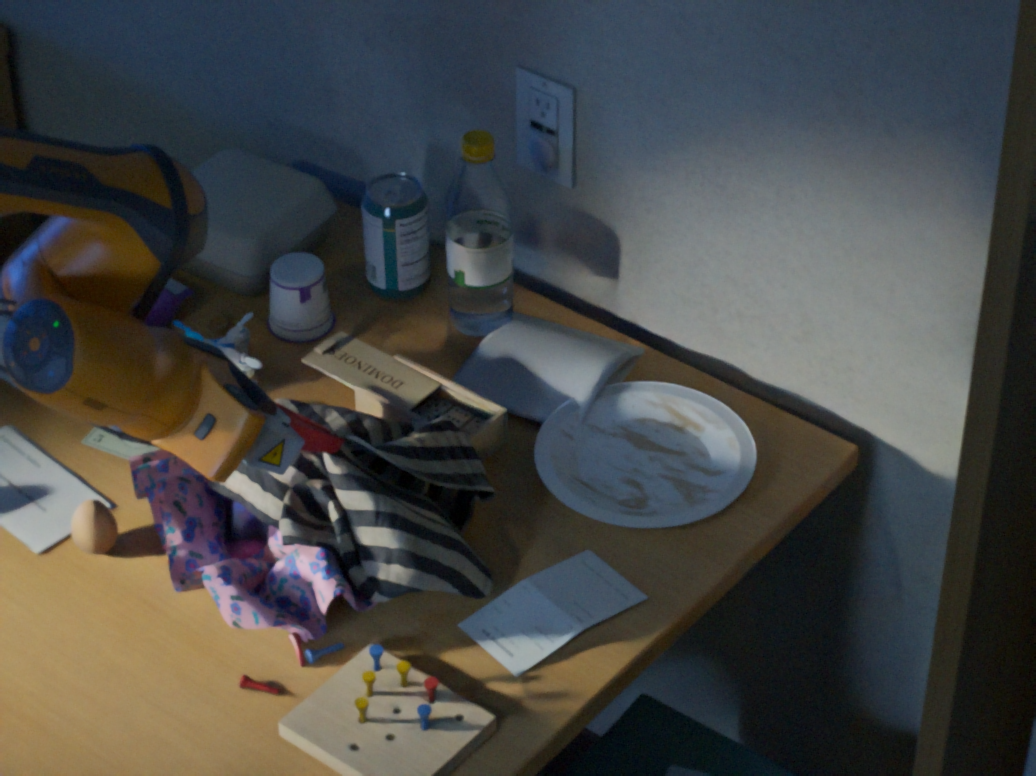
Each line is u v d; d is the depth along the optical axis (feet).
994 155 6.661
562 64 7.581
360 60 8.200
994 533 4.578
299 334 7.868
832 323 7.405
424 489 7.057
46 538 7.156
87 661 6.779
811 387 7.609
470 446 7.228
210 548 6.990
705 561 7.068
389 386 7.518
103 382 5.911
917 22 6.595
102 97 9.303
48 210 5.785
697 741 7.670
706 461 7.371
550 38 7.555
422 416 7.479
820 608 8.128
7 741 6.546
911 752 8.207
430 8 7.840
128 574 7.050
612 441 7.447
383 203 7.781
